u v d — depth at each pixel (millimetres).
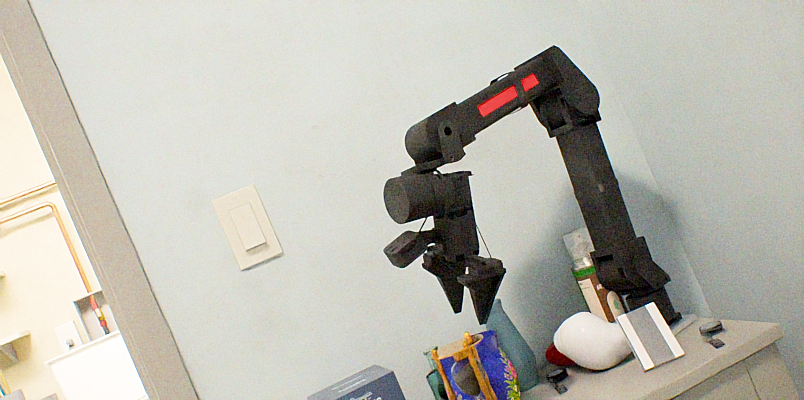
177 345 1209
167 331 1194
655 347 1113
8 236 3502
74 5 1221
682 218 1388
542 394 1195
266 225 1251
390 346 1283
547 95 1253
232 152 1255
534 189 1366
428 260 1174
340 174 1291
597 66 1416
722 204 1272
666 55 1254
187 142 1241
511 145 1364
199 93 1252
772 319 1270
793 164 1096
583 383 1166
